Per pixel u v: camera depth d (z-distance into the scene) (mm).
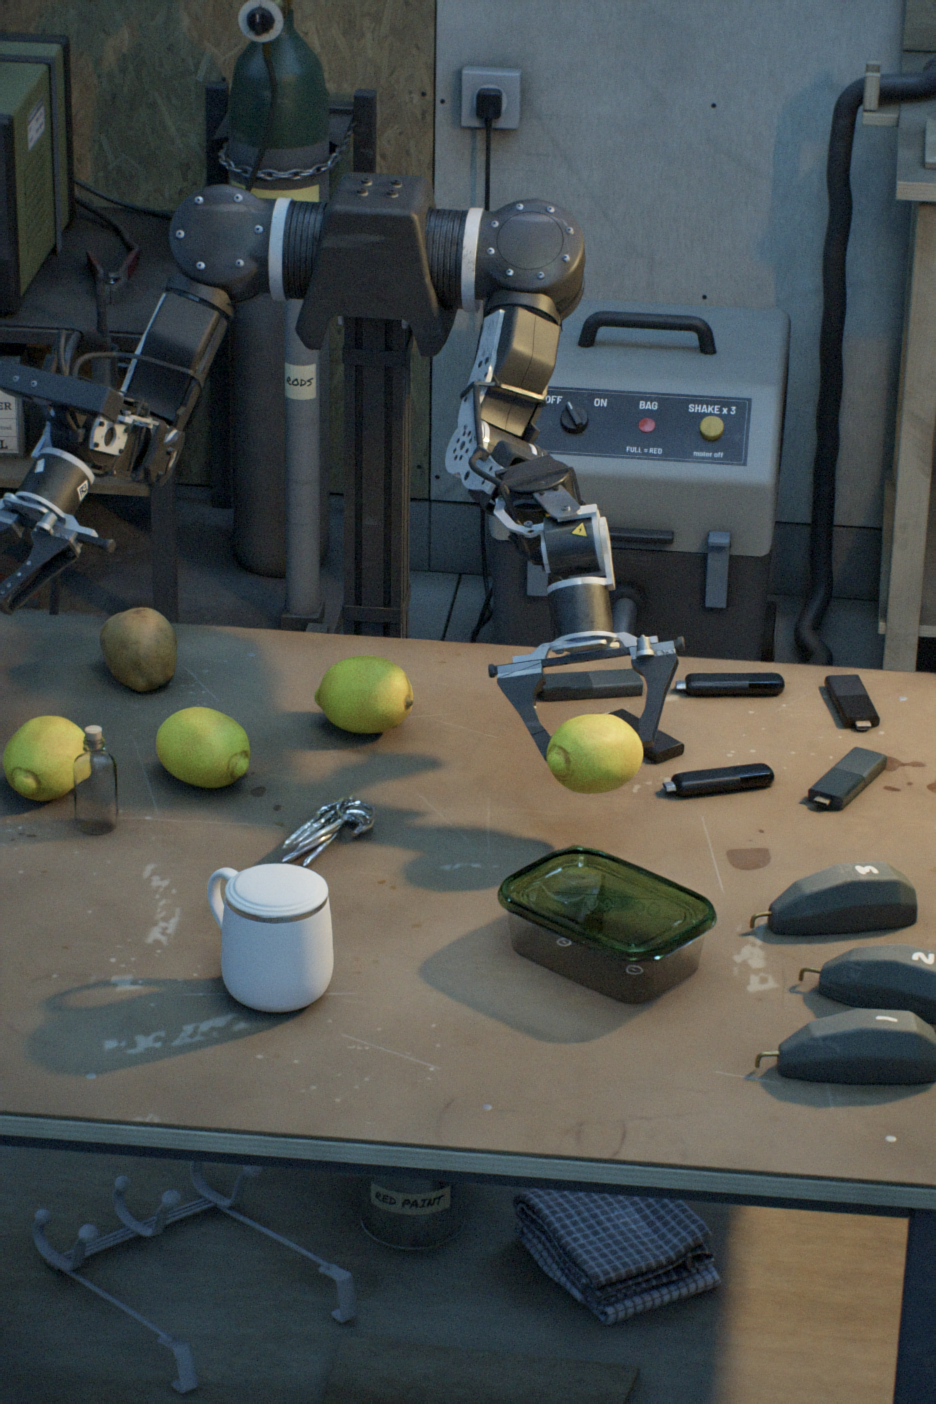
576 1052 3085
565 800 3470
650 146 5414
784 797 3483
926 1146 2970
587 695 3652
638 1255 3725
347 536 3810
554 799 3472
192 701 3636
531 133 5426
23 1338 3686
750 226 5452
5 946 3220
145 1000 3145
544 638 5056
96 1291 3722
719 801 3474
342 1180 3938
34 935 3237
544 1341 3696
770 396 4964
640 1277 3717
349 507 3795
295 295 3691
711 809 3460
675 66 5355
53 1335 3691
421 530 5743
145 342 3670
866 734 3598
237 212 3670
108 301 5121
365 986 3171
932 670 5502
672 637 5032
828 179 5143
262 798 3464
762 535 4942
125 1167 3952
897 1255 3835
